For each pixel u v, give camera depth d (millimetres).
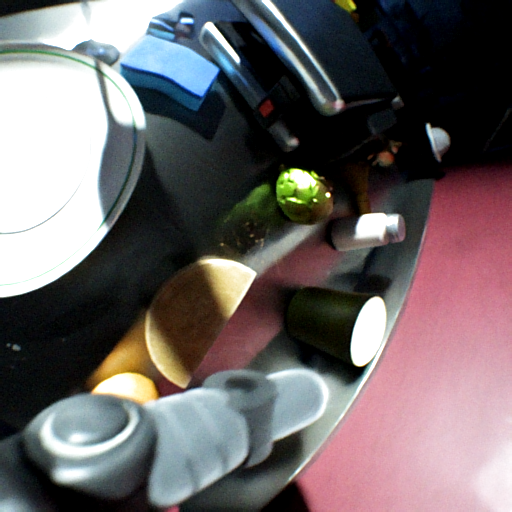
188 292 162
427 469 90
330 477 131
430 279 255
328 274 295
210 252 201
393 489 93
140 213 165
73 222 126
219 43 159
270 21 106
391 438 132
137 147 141
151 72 136
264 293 234
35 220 110
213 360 200
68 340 127
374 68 192
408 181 514
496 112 489
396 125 551
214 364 200
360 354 170
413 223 354
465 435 91
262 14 104
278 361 245
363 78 161
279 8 99
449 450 91
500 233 200
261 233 232
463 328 165
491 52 1431
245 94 195
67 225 123
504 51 1387
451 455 87
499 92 379
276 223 243
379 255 355
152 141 167
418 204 391
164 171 175
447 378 141
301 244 265
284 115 195
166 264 178
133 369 157
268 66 175
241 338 218
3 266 92
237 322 215
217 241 204
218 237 205
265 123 198
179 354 154
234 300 182
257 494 132
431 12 1716
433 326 198
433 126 843
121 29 130
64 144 118
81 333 134
